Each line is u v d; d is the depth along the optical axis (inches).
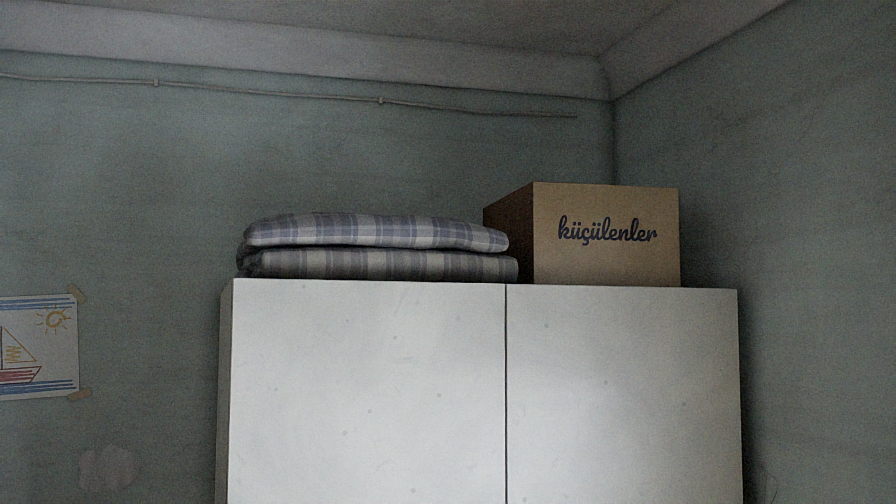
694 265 73.72
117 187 75.45
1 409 71.41
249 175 78.60
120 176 75.60
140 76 76.83
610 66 85.50
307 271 60.21
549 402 60.83
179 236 76.47
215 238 77.28
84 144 75.05
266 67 79.35
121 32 75.28
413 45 81.02
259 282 56.23
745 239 67.03
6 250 72.62
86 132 75.18
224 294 67.87
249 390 55.43
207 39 77.14
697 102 74.06
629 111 85.65
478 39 81.04
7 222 72.84
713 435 64.04
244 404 55.27
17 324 72.23
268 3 72.54
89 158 75.05
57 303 73.21
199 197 77.24
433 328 59.07
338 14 74.94
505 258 65.19
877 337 53.86
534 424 60.38
